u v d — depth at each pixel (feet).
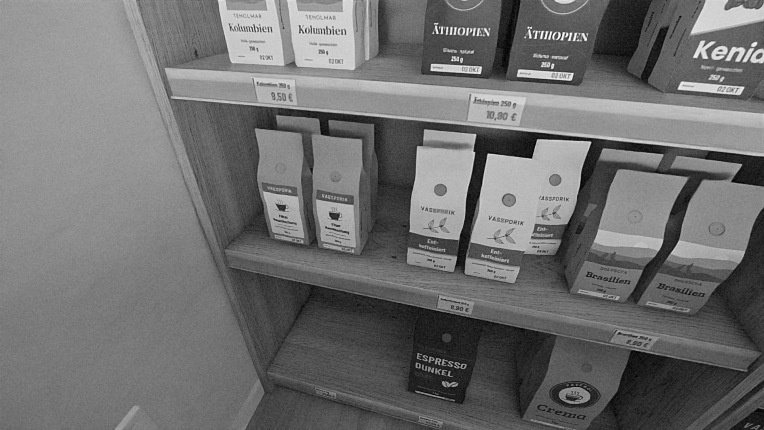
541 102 1.130
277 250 2.022
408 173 2.592
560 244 2.000
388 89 1.239
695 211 1.421
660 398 2.064
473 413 2.539
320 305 3.397
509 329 3.174
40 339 1.199
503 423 2.479
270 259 1.958
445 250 1.795
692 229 1.431
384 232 2.180
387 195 2.563
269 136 1.779
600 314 1.641
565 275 1.845
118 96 1.355
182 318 1.902
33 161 1.103
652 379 2.171
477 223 1.661
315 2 1.281
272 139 1.785
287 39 1.452
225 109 1.846
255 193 2.257
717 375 1.675
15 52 1.010
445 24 1.213
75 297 1.304
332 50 1.370
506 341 3.066
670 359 2.036
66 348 1.294
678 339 1.531
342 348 2.995
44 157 1.133
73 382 1.338
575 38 1.137
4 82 0.996
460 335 2.219
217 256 2.021
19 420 1.161
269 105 1.384
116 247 1.447
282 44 1.421
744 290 1.600
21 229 1.098
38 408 1.219
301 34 1.368
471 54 1.250
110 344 1.481
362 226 1.927
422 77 1.296
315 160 1.781
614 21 1.760
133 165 1.469
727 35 1.022
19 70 1.027
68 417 1.334
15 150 1.050
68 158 1.208
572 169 1.747
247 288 2.333
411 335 3.114
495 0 1.146
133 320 1.583
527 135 2.207
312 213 2.028
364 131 1.874
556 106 1.125
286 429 2.726
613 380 2.039
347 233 1.906
